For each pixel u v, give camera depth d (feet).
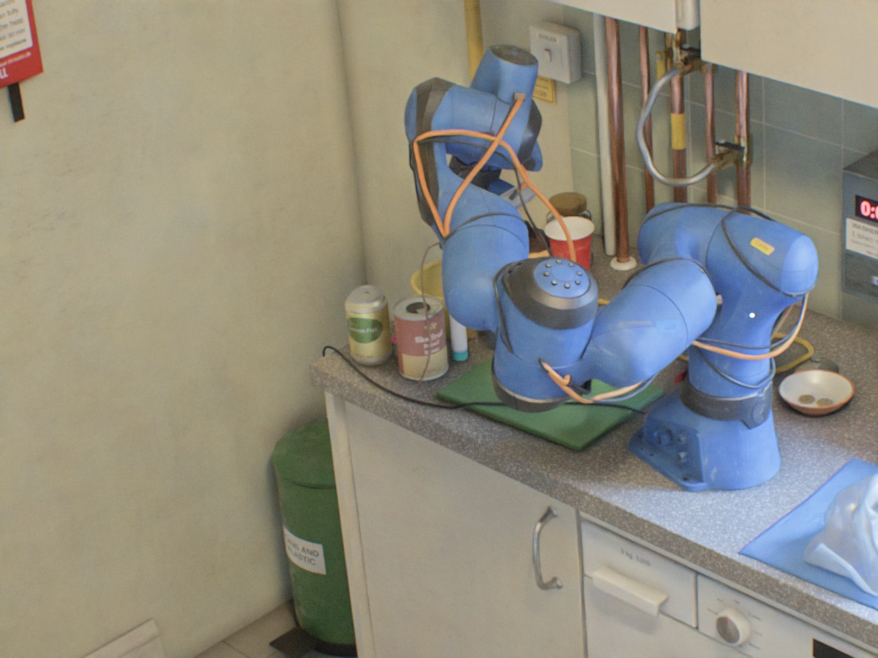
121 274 12.331
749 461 9.533
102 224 12.120
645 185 11.211
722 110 10.892
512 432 10.152
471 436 10.149
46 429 12.277
